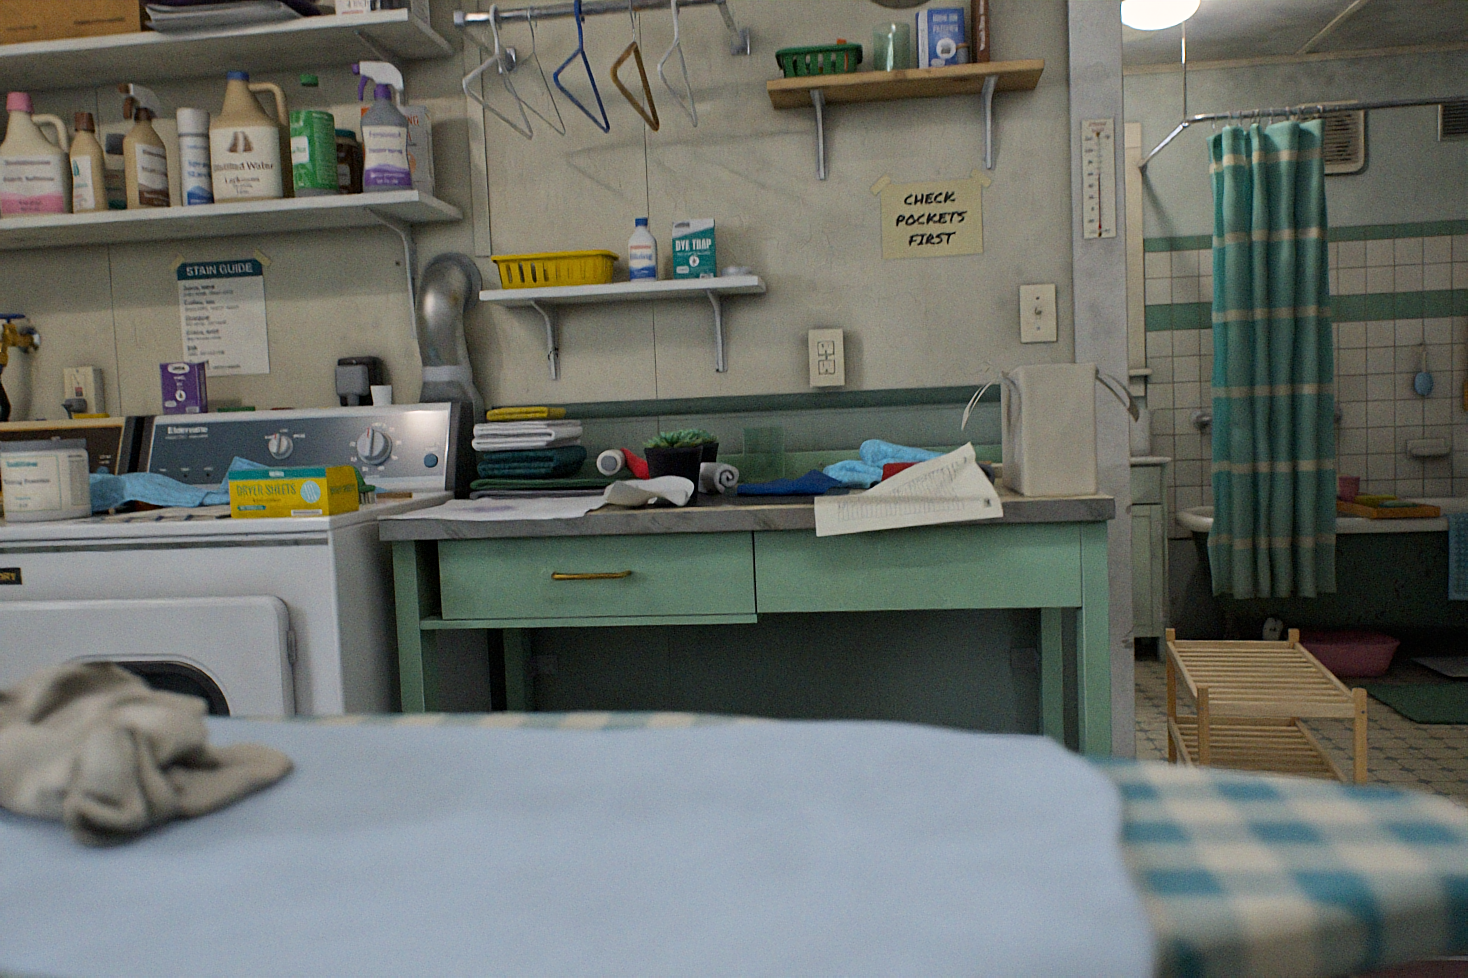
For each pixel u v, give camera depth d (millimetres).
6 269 2684
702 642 2541
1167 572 4637
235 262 2611
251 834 510
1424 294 4805
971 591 1847
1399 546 4232
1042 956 367
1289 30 4471
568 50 2484
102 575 1895
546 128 2502
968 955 368
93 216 2386
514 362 2549
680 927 401
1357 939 403
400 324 2575
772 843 475
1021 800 513
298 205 2330
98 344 2669
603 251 2363
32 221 2404
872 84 2283
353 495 1938
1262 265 4018
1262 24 4383
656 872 450
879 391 2449
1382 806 490
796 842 475
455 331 2451
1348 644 4505
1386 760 3337
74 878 469
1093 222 2351
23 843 509
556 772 583
